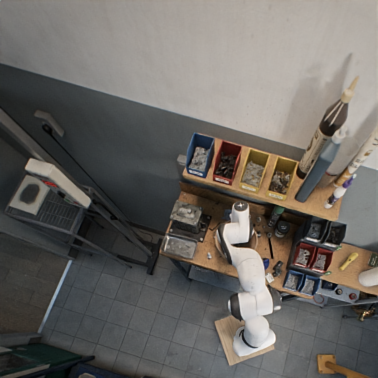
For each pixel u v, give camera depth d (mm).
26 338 1671
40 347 1660
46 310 1845
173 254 1042
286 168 687
